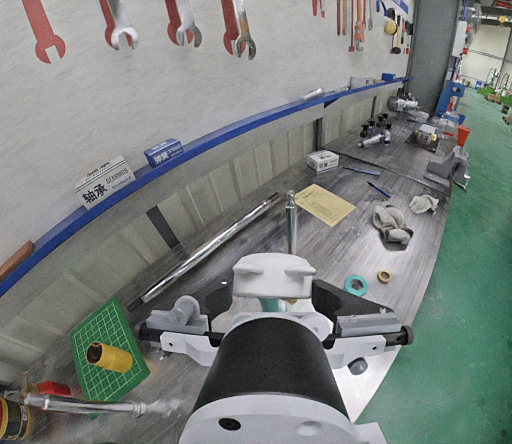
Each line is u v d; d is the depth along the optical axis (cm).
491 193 166.1
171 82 38.5
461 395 66.8
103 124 33.4
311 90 72.4
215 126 53.4
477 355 77.1
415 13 104.2
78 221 30.8
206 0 30.6
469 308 97.5
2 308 29.2
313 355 6.4
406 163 82.4
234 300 49.8
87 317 50.7
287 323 8.2
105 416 31.5
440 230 53.2
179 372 38.8
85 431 28.5
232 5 34.7
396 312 40.3
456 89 109.6
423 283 43.3
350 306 12.4
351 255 53.4
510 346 70.8
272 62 53.2
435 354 87.1
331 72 74.5
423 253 49.2
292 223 37.2
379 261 50.5
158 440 28.7
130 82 32.5
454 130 111.9
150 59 32.3
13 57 14.6
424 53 130.8
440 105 130.2
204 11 32.2
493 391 59.8
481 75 950.2
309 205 70.0
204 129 51.6
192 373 38.5
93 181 30.8
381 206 64.7
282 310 37.7
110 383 37.0
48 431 26.6
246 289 17.3
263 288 16.6
